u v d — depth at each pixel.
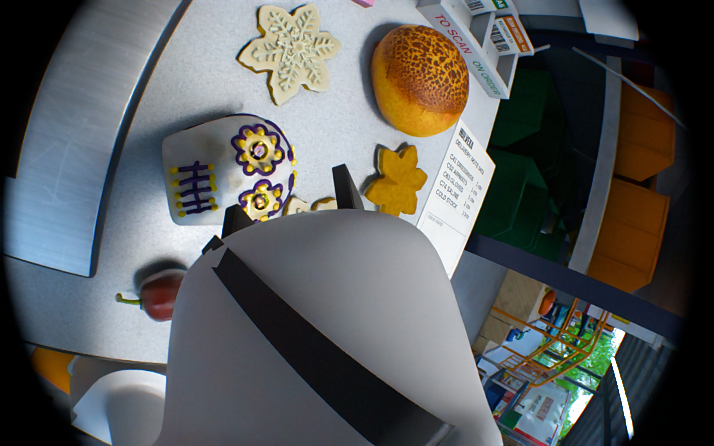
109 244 0.167
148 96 0.159
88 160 0.116
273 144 0.160
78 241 0.122
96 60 0.101
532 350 8.529
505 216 0.552
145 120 0.163
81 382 0.186
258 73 0.204
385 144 0.306
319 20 0.209
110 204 0.162
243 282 0.051
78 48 0.090
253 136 0.153
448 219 0.420
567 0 0.315
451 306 0.057
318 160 0.262
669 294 0.463
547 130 0.686
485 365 4.394
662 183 0.651
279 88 0.210
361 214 0.065
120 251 0.174
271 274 0.053
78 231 0.121
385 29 0.261
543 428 4.279
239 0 0.172
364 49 0.254
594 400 7.478
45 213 0.104
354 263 0.054
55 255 0.112
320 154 0.262
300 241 0.058
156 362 0.210
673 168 0.534
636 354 5.032
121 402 0.186
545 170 0.731
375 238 0.059
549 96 0.606
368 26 0.248
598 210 0.352
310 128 0.248
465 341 0.054
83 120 0.108
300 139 0.245
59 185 0.107
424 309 0.052
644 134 0.350
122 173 0.163
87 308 0.162
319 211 0.066
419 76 0.229
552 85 0.555
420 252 0.062
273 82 0.206
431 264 0.061
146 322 0.198
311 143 0.253
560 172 0.861
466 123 0.389
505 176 0.567
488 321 3.428
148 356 0.204
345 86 0.255
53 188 0.105
